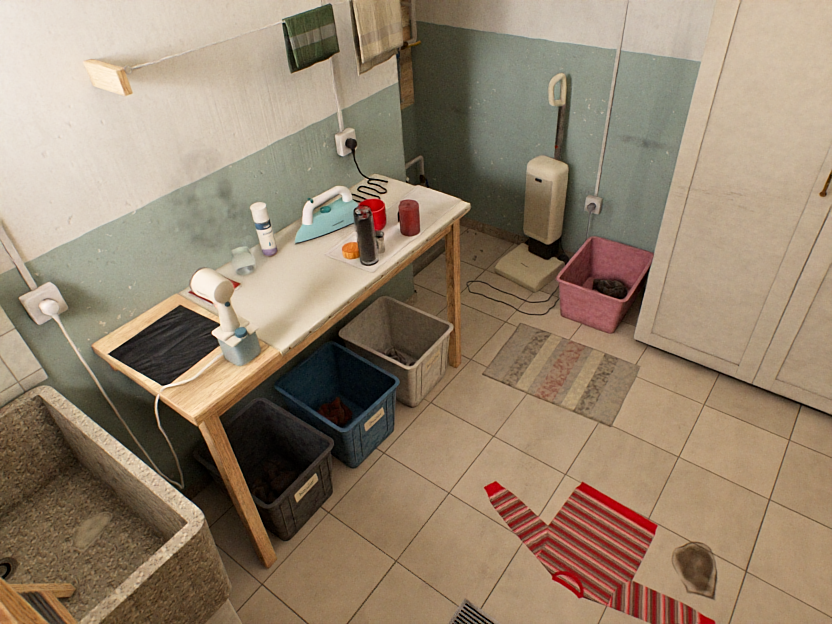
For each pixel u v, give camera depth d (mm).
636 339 2836
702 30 2420
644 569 2047
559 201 3086
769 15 1852
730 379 2699
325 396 2663
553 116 3024
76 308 1693
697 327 2607
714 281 2440
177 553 1269
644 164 2869
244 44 1829
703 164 2212
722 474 2321
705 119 2116
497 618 1945
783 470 2324
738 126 2072
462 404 2657
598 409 2591
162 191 1780
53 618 1339
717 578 2014
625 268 3182
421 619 1953
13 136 1420
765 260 2268
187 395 1583
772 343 2427
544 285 3280
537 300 3201
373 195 2376
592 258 3265
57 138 1498
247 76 1877
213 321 1815
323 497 2273
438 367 2683
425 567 2087
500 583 2032
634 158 2884
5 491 1657
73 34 1447
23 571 1553
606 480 2323
